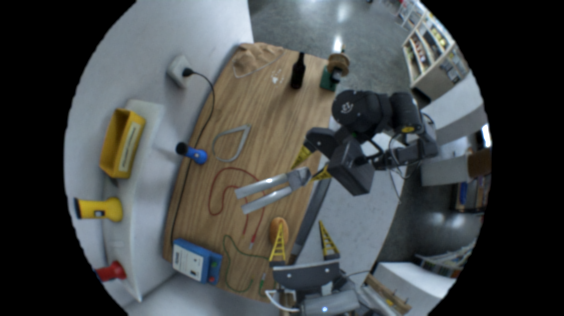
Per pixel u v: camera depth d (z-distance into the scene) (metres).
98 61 0.114
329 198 0.718
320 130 0.317
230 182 0.686
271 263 0.264
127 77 0.273
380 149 0.173
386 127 0.242
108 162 0.260
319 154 0.704
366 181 0.207
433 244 1.382
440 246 1.362
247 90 0.752
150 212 0.547
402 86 1.736
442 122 0.924
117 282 0.236
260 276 0.621
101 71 0.155
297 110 0.735
